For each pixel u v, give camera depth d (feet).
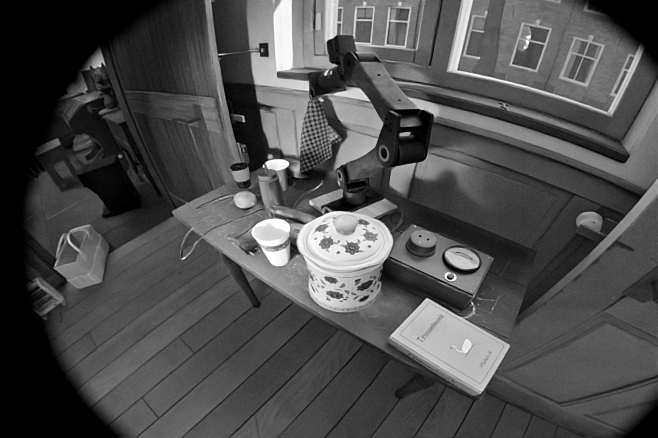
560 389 2.345
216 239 2.225
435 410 3.187
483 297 1.954
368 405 3.214
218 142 2.915
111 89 5.251
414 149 1.570
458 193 2.673
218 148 3.004
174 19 1.852
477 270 1.858
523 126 1.854
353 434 2.882
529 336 2.097
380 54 2.423
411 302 1.889
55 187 6.696
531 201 2.277
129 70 2.943
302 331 4.034
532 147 1.909
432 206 2.971
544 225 2.376
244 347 3.710
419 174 2.816
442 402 3.280
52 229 5.123
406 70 2.419
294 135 3.388
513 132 1.940
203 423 2.723
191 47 2.033
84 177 4.635
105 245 4.721
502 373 2.849
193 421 2.715
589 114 1.796
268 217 2.430
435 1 1.782
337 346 3.889
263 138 3.801
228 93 3.506
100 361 3.038
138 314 3.836
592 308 1.545
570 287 1.568
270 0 2.085
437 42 2.064
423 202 3.004
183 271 4.689
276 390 3.261
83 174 4.578
